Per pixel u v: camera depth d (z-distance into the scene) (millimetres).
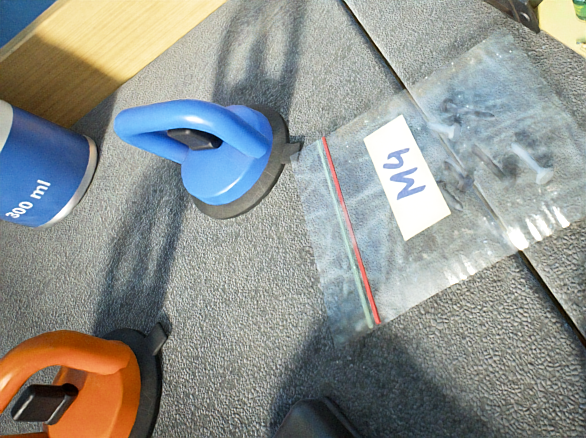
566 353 140
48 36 284
